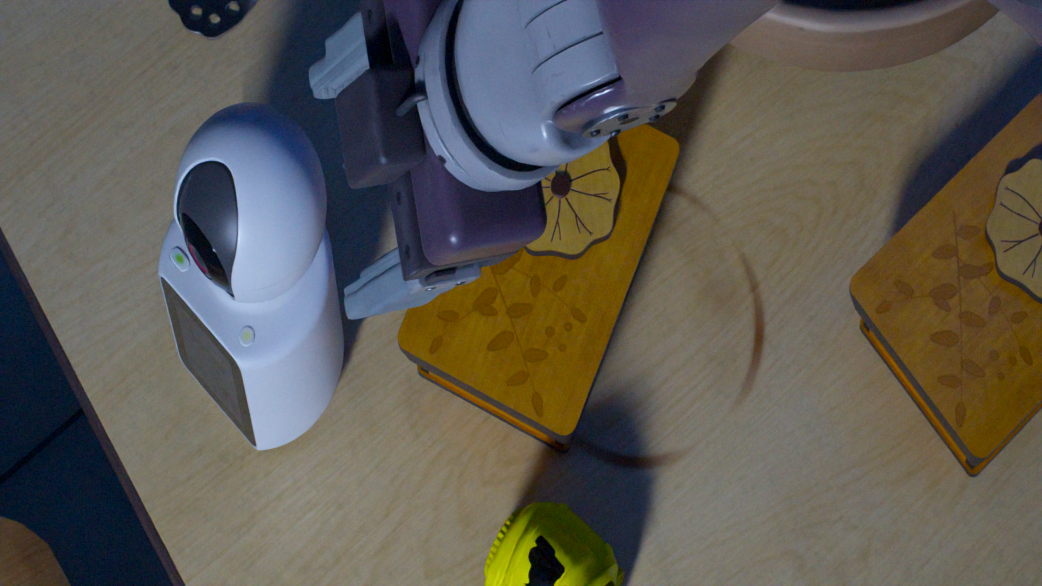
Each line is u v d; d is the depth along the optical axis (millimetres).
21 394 2007
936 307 1154
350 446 1166
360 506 1153
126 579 1938
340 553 1143
